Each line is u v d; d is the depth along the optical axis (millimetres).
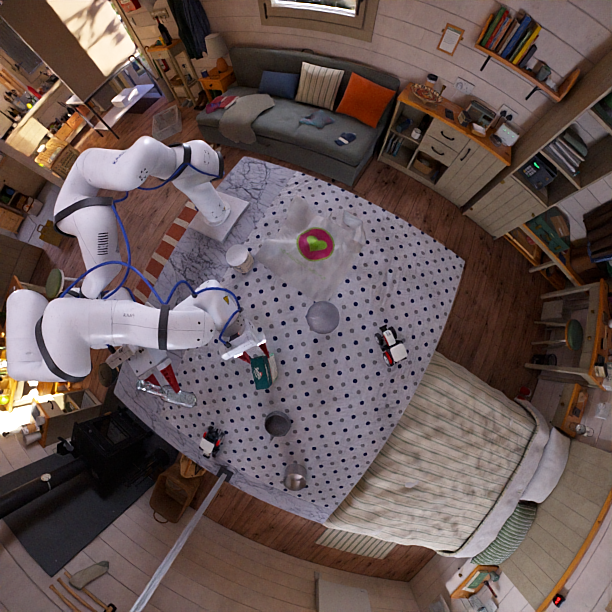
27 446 809
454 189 1601
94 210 236
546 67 461
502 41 480
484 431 1026
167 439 710
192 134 1928
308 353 748
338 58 1125
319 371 741
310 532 1467
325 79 1171
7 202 1523
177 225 1770
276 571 1183
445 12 526
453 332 1665
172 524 1183
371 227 795
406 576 1355
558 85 515
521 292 1702
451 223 1773
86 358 239
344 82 1215
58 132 1699
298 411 727
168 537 1045
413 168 1745
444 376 1071
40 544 437
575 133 604
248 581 993
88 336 239
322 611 864
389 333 695
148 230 1781
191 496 1294
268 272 777
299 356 747
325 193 811
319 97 1319
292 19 864
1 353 901
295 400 731
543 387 1492
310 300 766
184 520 1295
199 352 748
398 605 1039
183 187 526
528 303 1690
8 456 645
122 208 1825
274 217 800
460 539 917
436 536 933
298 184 817
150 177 1863
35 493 519
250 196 814
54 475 671
